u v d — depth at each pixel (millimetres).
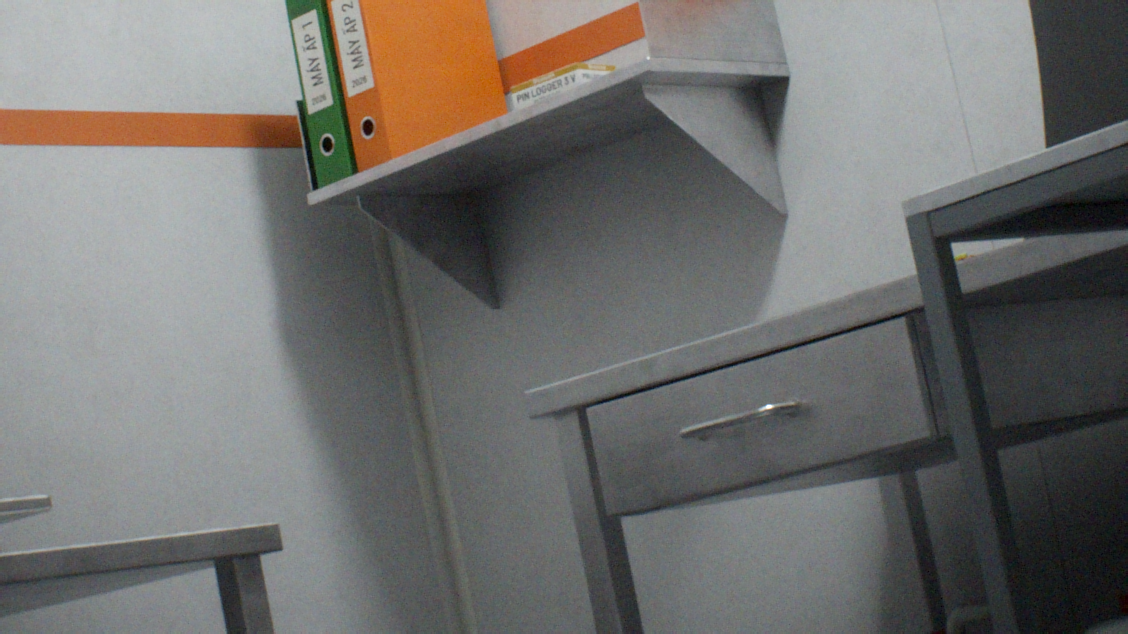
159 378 3822
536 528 3995
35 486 3603
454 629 4084
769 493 3051
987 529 1970
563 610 3949
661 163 3839
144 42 4000
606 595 2917
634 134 3869
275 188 4104
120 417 3748
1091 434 3304
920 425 2603
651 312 3844
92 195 3837
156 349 3835
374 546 4022
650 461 2856
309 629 3877
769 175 3663
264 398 3955
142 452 3757
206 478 3827
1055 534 3336
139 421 3771
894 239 3538
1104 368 2869
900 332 2625
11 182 3736
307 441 3990
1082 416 2832
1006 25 3419
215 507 3822
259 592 2880
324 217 4160
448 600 4094
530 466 4008
